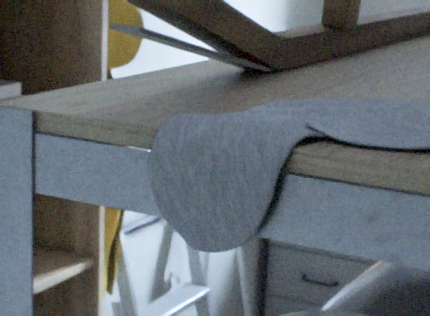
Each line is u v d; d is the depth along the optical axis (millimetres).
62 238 2347
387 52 844
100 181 518
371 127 502
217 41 640
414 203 438
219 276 3574
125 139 508
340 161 454
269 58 690
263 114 531
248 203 469
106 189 517
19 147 537
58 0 2230
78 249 2330
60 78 2266
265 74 691
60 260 2284
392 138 483
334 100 583
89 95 582
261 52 677
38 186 538
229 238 480
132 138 506
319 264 3711
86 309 2350
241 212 472
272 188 463
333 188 456
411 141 478
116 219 2625
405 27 946
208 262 3481
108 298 2941
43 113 530
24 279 552
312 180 460
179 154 486
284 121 509
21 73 2317
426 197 435
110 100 569
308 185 461
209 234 487
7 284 559
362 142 470
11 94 2063
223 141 477
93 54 2211
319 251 3702
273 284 3820
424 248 440
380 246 450
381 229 448
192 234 493
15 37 2307
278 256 3788
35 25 2273
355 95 619
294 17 3832
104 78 2220
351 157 451
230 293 3674
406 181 440
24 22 2287
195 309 3444
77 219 2315
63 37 2242
